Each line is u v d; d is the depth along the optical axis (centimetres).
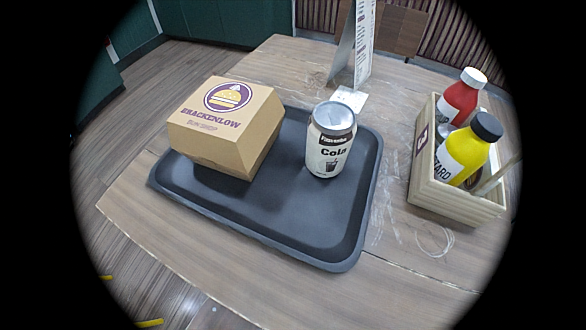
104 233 98.0
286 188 32.0
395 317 22.0
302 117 40.2
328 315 22.4
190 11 186.6
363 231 26.3
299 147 36.8
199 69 190.5
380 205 30.6
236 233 28.2
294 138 38.0
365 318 22.1
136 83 181.5
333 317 22.3
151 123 147.5
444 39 166.1
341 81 49.1
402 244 27.1
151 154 36.2
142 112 155.4
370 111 42.8
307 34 225.0
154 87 175.6
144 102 163.1
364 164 34.4
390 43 85.9
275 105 31.5
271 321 22.1
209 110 27.4
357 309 22.7
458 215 27.6
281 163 34.7
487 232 27.4
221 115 26.8
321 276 25.0
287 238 27.1
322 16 199.3
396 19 79.0
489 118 20.4
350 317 22.2
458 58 171.9
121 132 142.8
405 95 46.3
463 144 22.5
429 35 168.8
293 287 24.3
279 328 21.6
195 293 84.6
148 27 204.8
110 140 138.2
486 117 20.5
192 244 27.1
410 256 26.1
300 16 208.4
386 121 41.1
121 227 28.1
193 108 27.8
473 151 21.8
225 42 211.6
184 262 25.7
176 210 30.0
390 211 30.0
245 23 176.1
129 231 27.8
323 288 24.2
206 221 29.1
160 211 29.8
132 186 32.3
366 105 43.9
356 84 45.4
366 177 32.1
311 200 30.8
